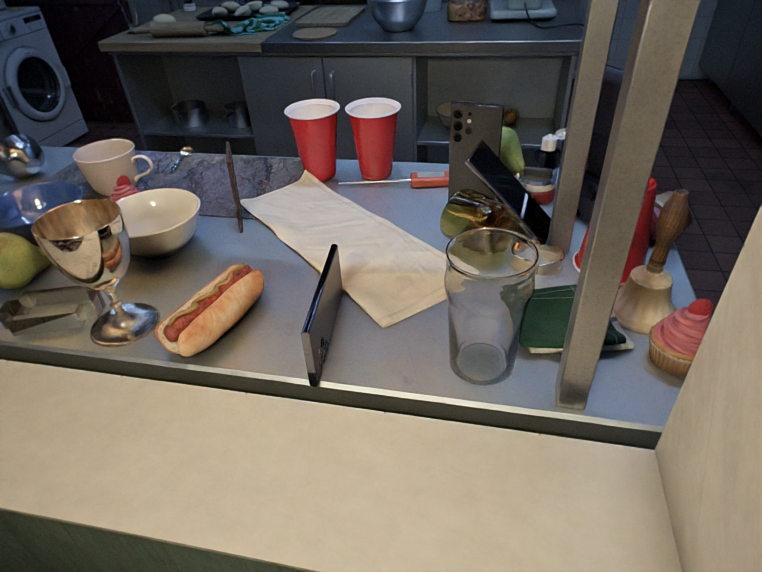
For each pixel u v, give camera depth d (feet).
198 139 9.782
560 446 1.619
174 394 1.872
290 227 2.720
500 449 1.621
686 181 9.655
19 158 3.269
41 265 2.470
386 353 1.985
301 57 7.290
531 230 2.441
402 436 1.678
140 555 1.541
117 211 2.006
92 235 1.813
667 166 10.169
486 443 1.641
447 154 8.918
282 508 1.506
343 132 7.818
